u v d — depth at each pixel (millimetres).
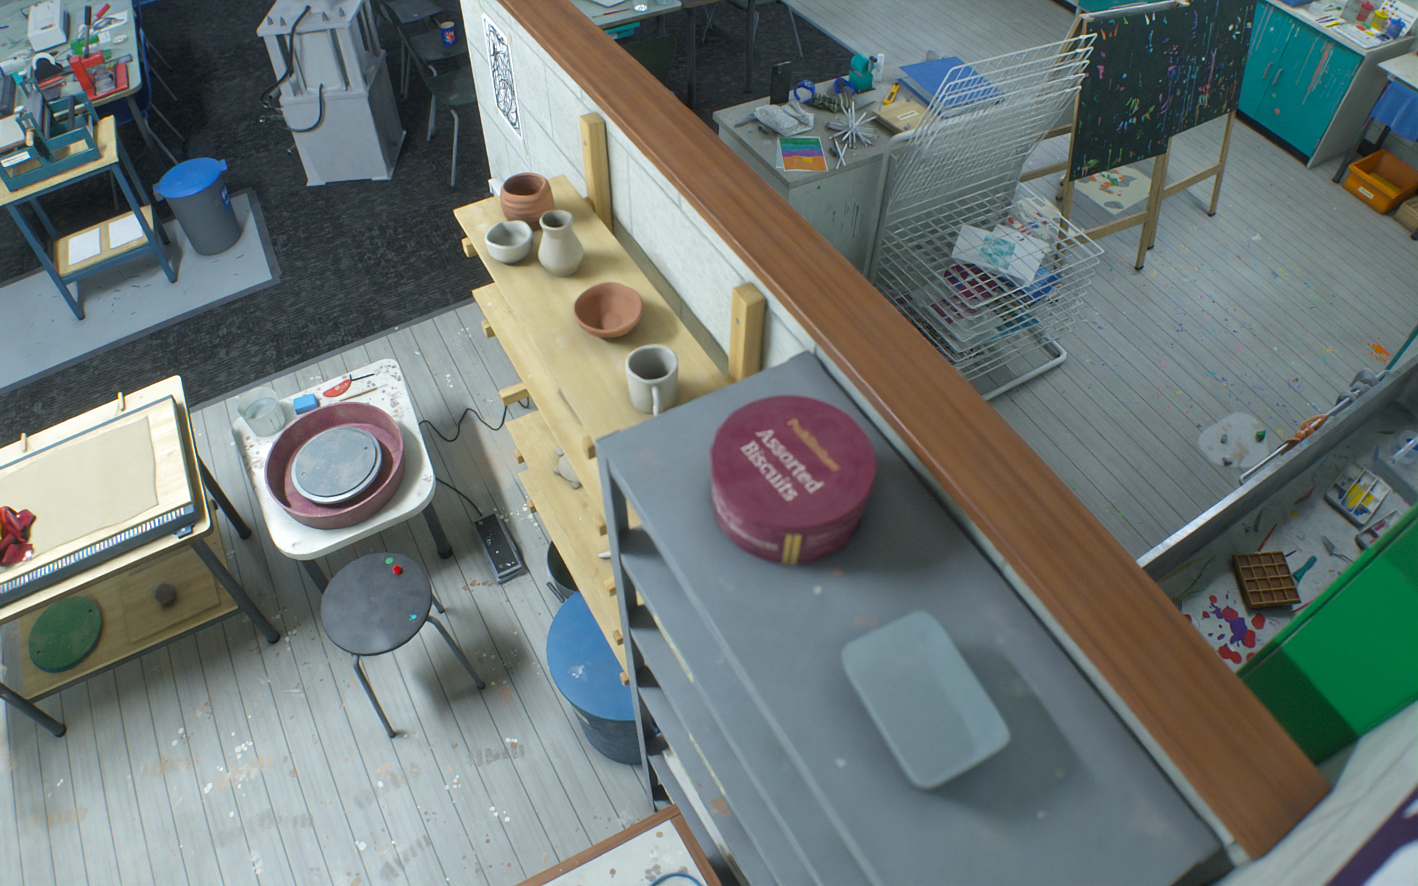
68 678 2333
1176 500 3044
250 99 4798
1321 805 763
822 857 1031
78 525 2057
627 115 1524
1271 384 3408
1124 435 3233
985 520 1001
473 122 4549
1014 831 830
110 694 2553
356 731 2518
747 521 977
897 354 1161
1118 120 3243
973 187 3339
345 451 2584
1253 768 805
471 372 3418
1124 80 3140
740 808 1300
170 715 2521
